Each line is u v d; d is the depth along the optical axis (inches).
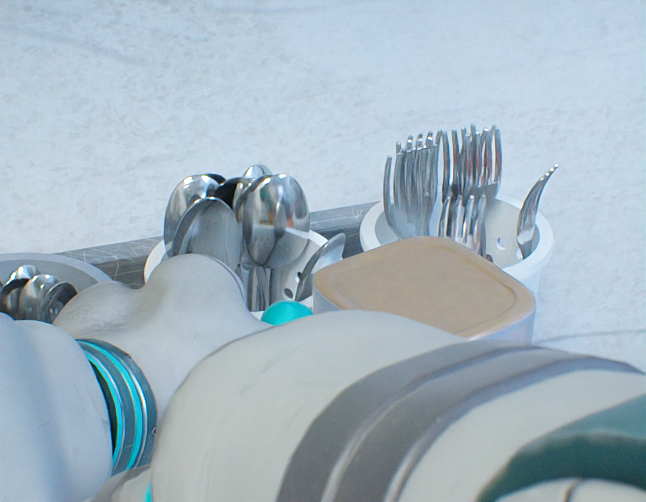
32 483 22.92
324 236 46.30
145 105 44.66
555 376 11.04
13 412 23.04
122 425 25.85
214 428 12.40
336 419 11.38
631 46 48.70
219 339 27.47
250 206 41.18
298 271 43.23
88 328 27.97
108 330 27.71
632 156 50.52
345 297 37.02
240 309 28.18
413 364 11.68
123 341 27.30
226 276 28.61
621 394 10.26
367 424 11.13
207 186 41.11
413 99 47.19
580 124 49.38
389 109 47.09
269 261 41.94
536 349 11.73
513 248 44.55
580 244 51.41
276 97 45.79
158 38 43.90
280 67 45.41
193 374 13.07
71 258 41.61
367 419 11.15
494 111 48.23
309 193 47.52
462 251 38.66
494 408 10.65
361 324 13.03
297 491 11.28
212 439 12.35
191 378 13.03
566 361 11.09
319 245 42.31
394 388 11.31
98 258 44.70
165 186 45.96
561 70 48.31
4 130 43.71
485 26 46.85
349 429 11.17
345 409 11.42
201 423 12.52
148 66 44.17
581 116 49.26
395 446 10.72
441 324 36.32
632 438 7.62
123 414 25.88
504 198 44.38
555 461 8.10
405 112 47.30
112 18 43.24
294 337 12.94
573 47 48.09
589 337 53.22
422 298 37.13
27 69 43.14
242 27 44.52
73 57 43.39
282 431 11.84
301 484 11.27
